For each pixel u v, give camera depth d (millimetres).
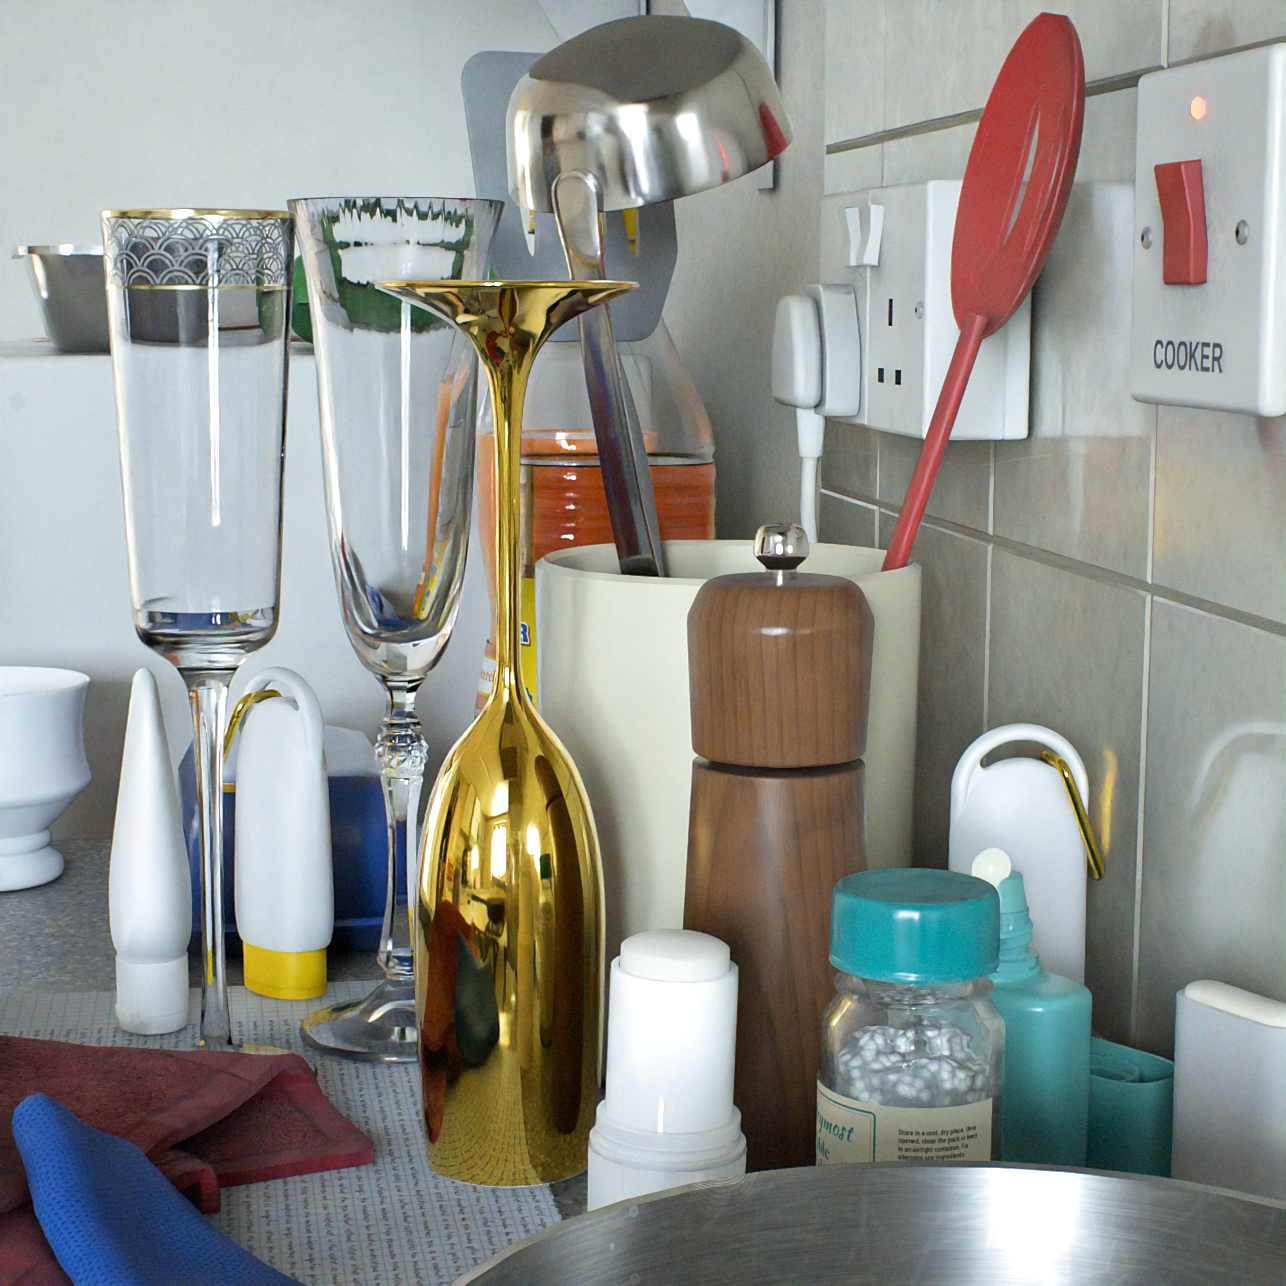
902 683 734
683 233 1442
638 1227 413
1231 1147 571
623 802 718
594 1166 548
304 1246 611
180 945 780
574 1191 652
